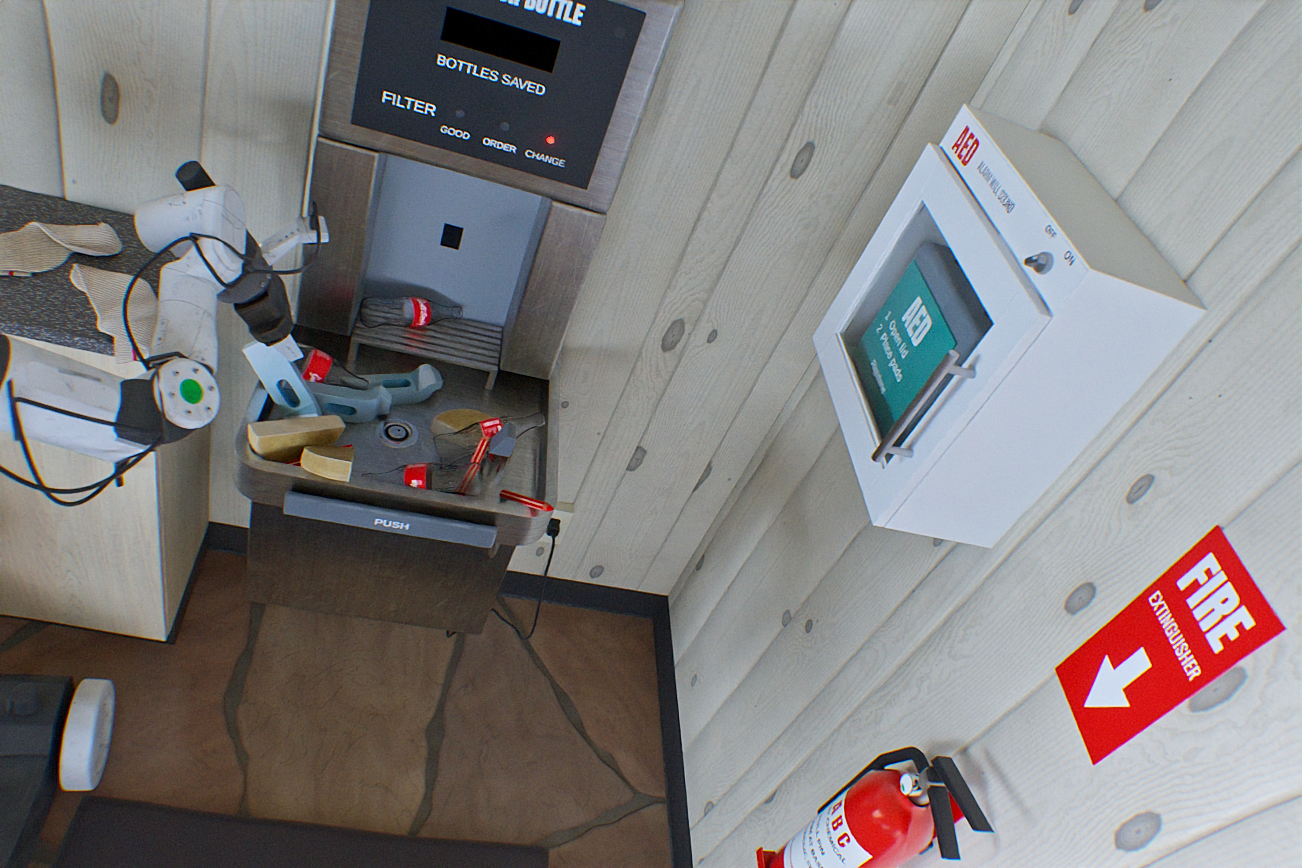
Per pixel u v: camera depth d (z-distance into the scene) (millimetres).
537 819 1850
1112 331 891
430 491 1288
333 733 1835
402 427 1426
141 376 946
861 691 1346
